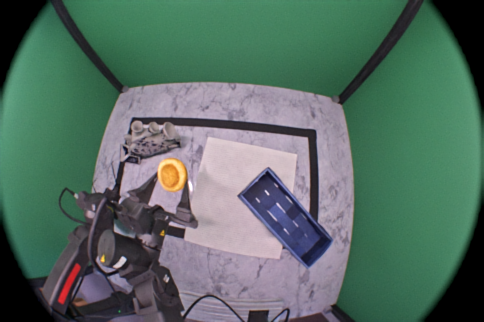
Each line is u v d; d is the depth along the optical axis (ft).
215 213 1.517
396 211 0.821
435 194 0.400
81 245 0.500
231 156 1.688
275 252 1.399
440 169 0.378
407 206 0.697
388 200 0.961
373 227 1.082
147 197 0.928
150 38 1.170
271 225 1.478
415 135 0.672
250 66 1.652
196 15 0.982
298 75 1.678
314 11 0.810
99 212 0.361
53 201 0.765
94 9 0.485
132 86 1.975
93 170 1.579
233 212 1.523
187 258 1.368
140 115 1.848
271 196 1.566
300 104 1.898
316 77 1.640
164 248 1.387
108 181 1.578
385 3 0.342
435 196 0.396
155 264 0.569
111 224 0.863
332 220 1.483
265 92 1.940
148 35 1.123
